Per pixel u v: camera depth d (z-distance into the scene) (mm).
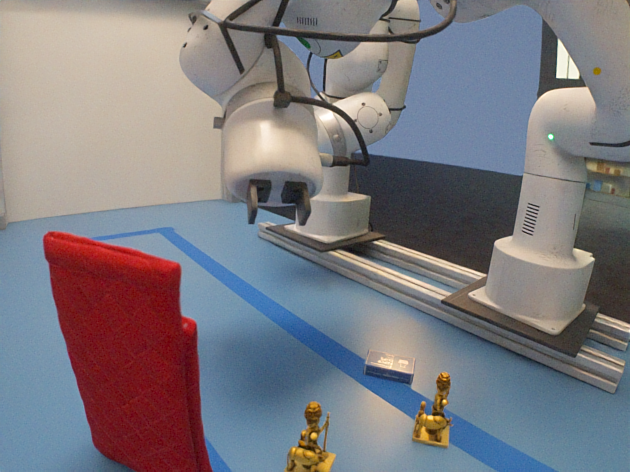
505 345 408
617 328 394
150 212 968
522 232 416
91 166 907
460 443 266
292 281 579
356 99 487
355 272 599
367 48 466
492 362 381
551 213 383
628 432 258
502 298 422
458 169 14175
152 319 164
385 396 325
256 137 250
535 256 399
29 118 764
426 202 5826
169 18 934
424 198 6215
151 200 1048
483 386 340
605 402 300
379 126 493
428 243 3509
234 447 255
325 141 479
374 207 5110
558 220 381
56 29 744
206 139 1118
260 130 253
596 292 2445
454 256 3154
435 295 483
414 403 316
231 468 235
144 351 172
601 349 397
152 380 176
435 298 480
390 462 249
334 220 680
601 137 298
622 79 239
